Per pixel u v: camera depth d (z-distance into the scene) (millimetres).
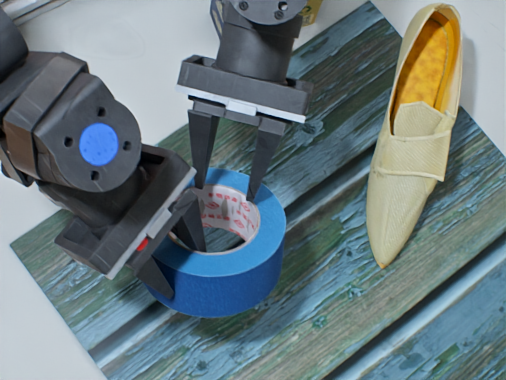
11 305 1008
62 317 1007
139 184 775
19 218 1037
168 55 1112
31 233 1030
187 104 1097
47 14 1111
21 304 1010
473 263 1073
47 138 657
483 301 1062
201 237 847
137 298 1021
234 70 811
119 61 1103
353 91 1120
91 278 1022
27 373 989
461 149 1113
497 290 1067
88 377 995
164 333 1013
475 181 1103
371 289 1052
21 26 1103
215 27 1124
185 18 1129
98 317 1011
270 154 833
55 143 660
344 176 1088
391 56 1139
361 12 1152
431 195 1092
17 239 1026
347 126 1106
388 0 1165
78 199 758
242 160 1080
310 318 1035
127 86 1095
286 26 805
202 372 1006
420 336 1042
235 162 1079
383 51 1140
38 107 664
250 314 1029
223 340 1018
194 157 858
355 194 1083
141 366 1001
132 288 1024
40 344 999
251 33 803
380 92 1124
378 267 1060
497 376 1038
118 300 1019
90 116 670
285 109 807
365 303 1046
